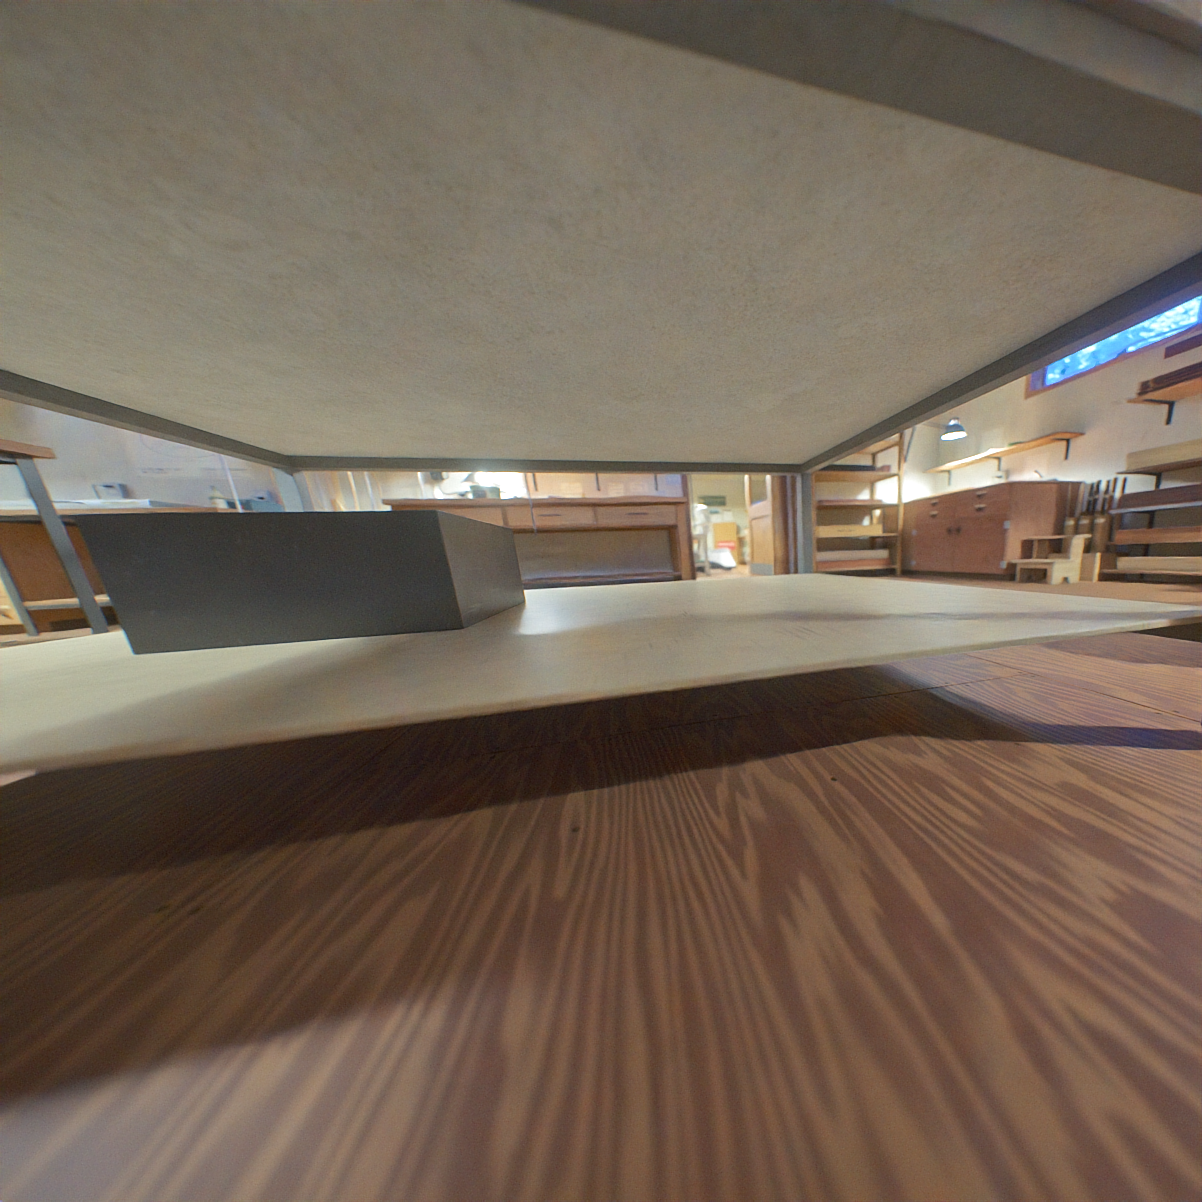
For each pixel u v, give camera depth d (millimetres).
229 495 2525
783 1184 166
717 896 307
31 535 2036
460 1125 188
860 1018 224
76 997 253
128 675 401
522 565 3039
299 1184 172
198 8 230
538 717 673
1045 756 486
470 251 418
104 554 479
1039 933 268
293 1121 192
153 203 349
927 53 239
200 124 290
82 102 273
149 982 260
